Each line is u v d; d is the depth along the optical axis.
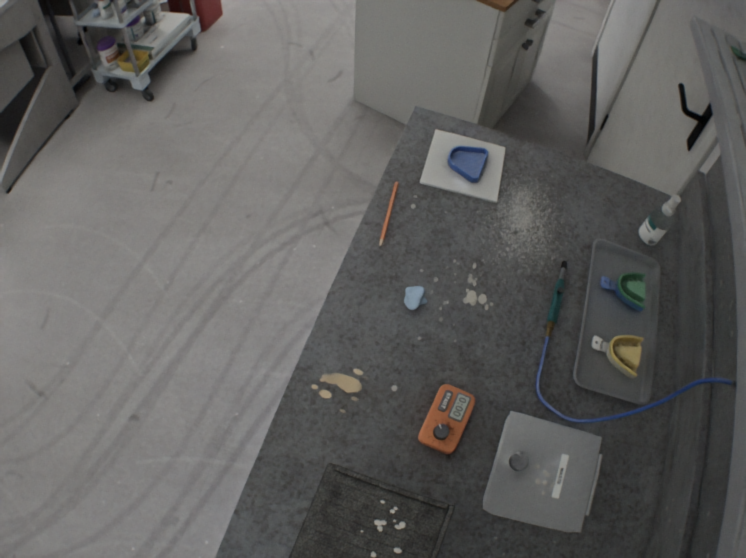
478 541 0.646
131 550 1.318
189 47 2.563
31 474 1.387
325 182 2.095
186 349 1.694
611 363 0.790
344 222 1.999
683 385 0.740
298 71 2.461
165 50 2.253
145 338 1.700
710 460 0.600
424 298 0.822
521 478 0.690
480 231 0.911
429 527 0.561
